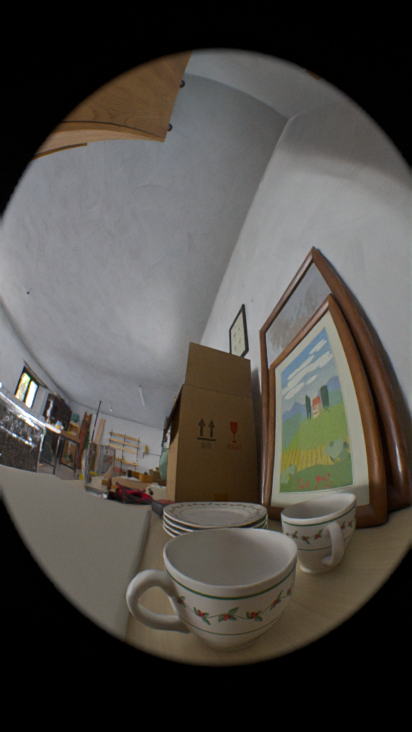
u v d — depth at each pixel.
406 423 0.129
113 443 5.647
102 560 0.062
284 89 0.253
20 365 2.168
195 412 0.505
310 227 0.441
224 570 0.082
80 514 0.118
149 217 1.172
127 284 1.684
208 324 2.107
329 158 0.296
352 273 0.284
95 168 0.681
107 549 0.081
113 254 1.371
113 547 0.090
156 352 2.665
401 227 0.125
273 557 0.074
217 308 1.740
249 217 1.144
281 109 0.448
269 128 0.615
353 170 0.214
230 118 0.589
